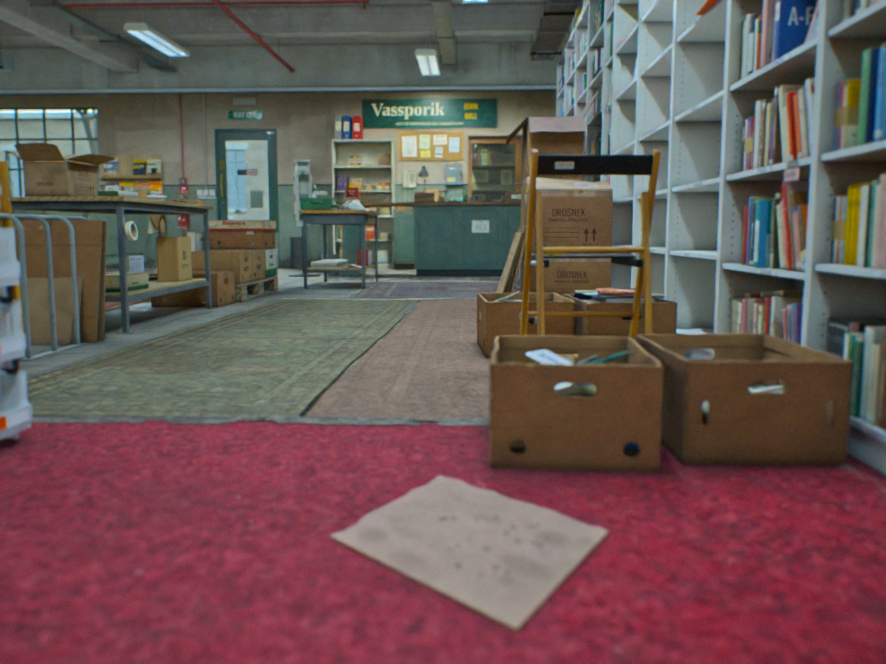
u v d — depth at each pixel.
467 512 1.560
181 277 5.492
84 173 4.565
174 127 12.144
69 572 1.295
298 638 1.085
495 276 10.014
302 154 12.107
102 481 1.770
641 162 2.630
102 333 4.034
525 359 2.330
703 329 3.729
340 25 9.899
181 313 5.475
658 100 4.446
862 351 1.932
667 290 3.777
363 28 9.891
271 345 3.895
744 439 1.874
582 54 6.953
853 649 1.056
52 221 4.041
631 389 1.809
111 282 4.441
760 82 2.720
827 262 2.166
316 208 7.744
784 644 1.069
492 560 1.332
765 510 1.583
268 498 1.656
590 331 3.410
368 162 12.063
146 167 12.217
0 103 12.217
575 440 1.836
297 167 9.879
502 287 5.133
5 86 12.183
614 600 1.197
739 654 1.043
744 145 2.830
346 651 1.051
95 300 3.994
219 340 4.078
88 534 1.458
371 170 12.076
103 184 12.296
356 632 1.101
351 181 11.900
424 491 1.687
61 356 3.578
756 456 1.882
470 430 2.222
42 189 4.398
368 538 1.428
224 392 2.753
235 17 9.000
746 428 1.871
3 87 12.186
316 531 1.473
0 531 1.474
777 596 1.209
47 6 8.460
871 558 1.349
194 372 3.149
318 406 2.531
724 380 1.861
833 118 2.120
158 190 5.687
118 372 3.148
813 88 2.279
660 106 4.450
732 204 2.937
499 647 1.061
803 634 1.095
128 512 1.573
